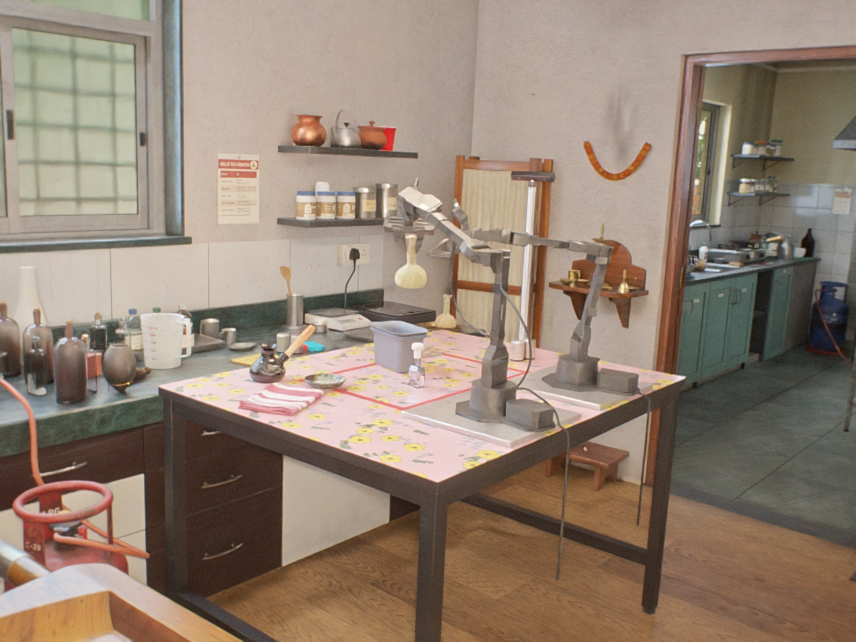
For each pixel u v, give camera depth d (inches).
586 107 166.44
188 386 98.33
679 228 158.84
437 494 72.71
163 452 107.28
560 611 118.04
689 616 118.00
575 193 170.31
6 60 115.88
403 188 171.88
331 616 114.31
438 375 108.42
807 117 312.64
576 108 167.95
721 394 240.89
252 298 147.02
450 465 75.84
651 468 167.61
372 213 156.36
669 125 155.43
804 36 138.14
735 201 299.84
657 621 116.35
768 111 317.49
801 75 312.34
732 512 155.57
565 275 174.07
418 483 73.26
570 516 150.92
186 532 111.91
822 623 117.38
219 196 138.28
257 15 138.81
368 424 86.81
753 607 121.14
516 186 169.59
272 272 149.49
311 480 128.03
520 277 172.05
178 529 100.80
